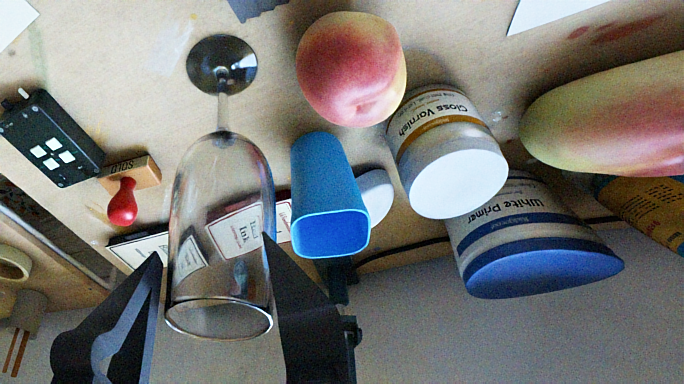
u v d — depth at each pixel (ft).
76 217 1.714
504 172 0.677
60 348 0.496
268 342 1.773
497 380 1.010
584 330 0.948
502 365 1.020
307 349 0.344
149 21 0.928
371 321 1.478
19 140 1.274
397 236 1.315
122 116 1.205
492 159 0.663
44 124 1.191
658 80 0.578
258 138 1.144
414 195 0.828
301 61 0.764
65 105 1.219
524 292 0.915
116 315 0.539
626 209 0.745
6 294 2.840
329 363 0.337
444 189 0.779
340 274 1.484
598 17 0.610
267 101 1.031
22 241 2.134
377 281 1.548
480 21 0.649
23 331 2.697
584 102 0.625
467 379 1.074
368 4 0.719
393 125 0.893
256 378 1.711
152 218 1.598
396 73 0.642
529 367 0.975
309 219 1.081
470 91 0.777
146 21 0.930
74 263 2.351
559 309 0.997
